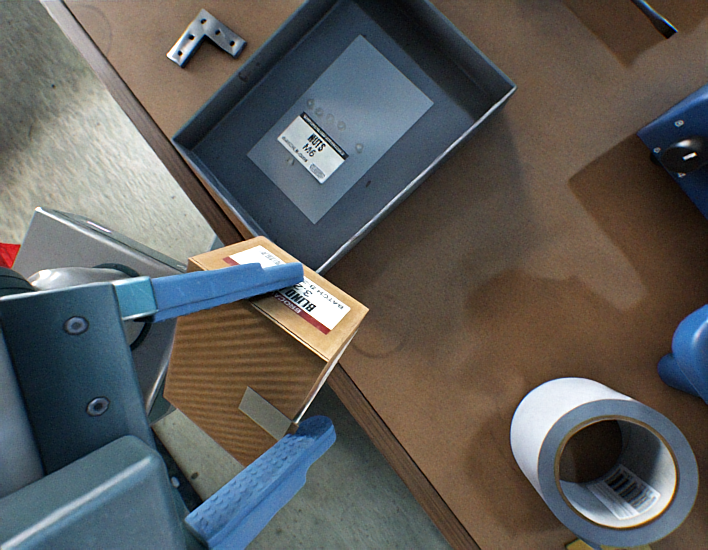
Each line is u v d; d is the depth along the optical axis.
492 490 0.262
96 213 1.360
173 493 0.066
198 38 0.290
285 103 0.281
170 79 0.298
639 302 0.250
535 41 0.261
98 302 0.072
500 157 0.263
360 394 0.275
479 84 0.261
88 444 0.068
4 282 0.332
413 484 0.269
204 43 0.294
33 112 1.400
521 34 0.262
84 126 1.370
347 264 0.277
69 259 0.504
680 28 0.248
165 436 1.315
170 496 0.063
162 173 1.326
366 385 0.274
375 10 0.272
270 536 1.260
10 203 1.410
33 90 1.401
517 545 0.259
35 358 0.063
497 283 0.263
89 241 0.500
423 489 0.268
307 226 0.277
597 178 0.254
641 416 0.208
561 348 0.256
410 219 0.271
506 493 0.260
